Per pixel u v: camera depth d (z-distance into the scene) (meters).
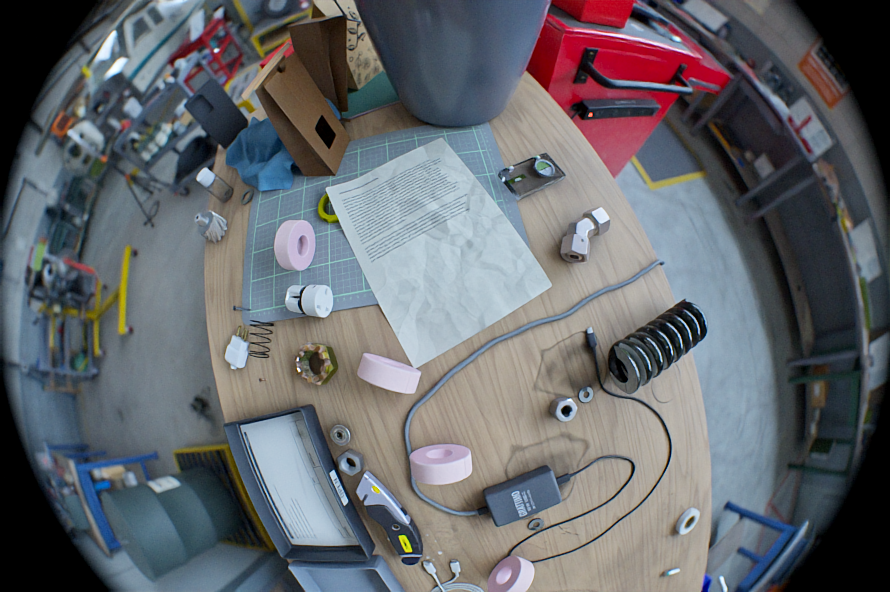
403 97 0.363
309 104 0.298
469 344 0.335
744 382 1.036
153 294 1.367
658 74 0.453
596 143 0.764
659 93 0.533
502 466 0.295
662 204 1.356
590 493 0.275
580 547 0.248
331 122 0.358
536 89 0.446
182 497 0.610
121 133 0.712
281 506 0.276
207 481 0.835
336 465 0.301
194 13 1.891
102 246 1.621
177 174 1.460
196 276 1.372
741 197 1.271
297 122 0.287
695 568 0.183
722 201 1.361
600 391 0.311
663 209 1.347
